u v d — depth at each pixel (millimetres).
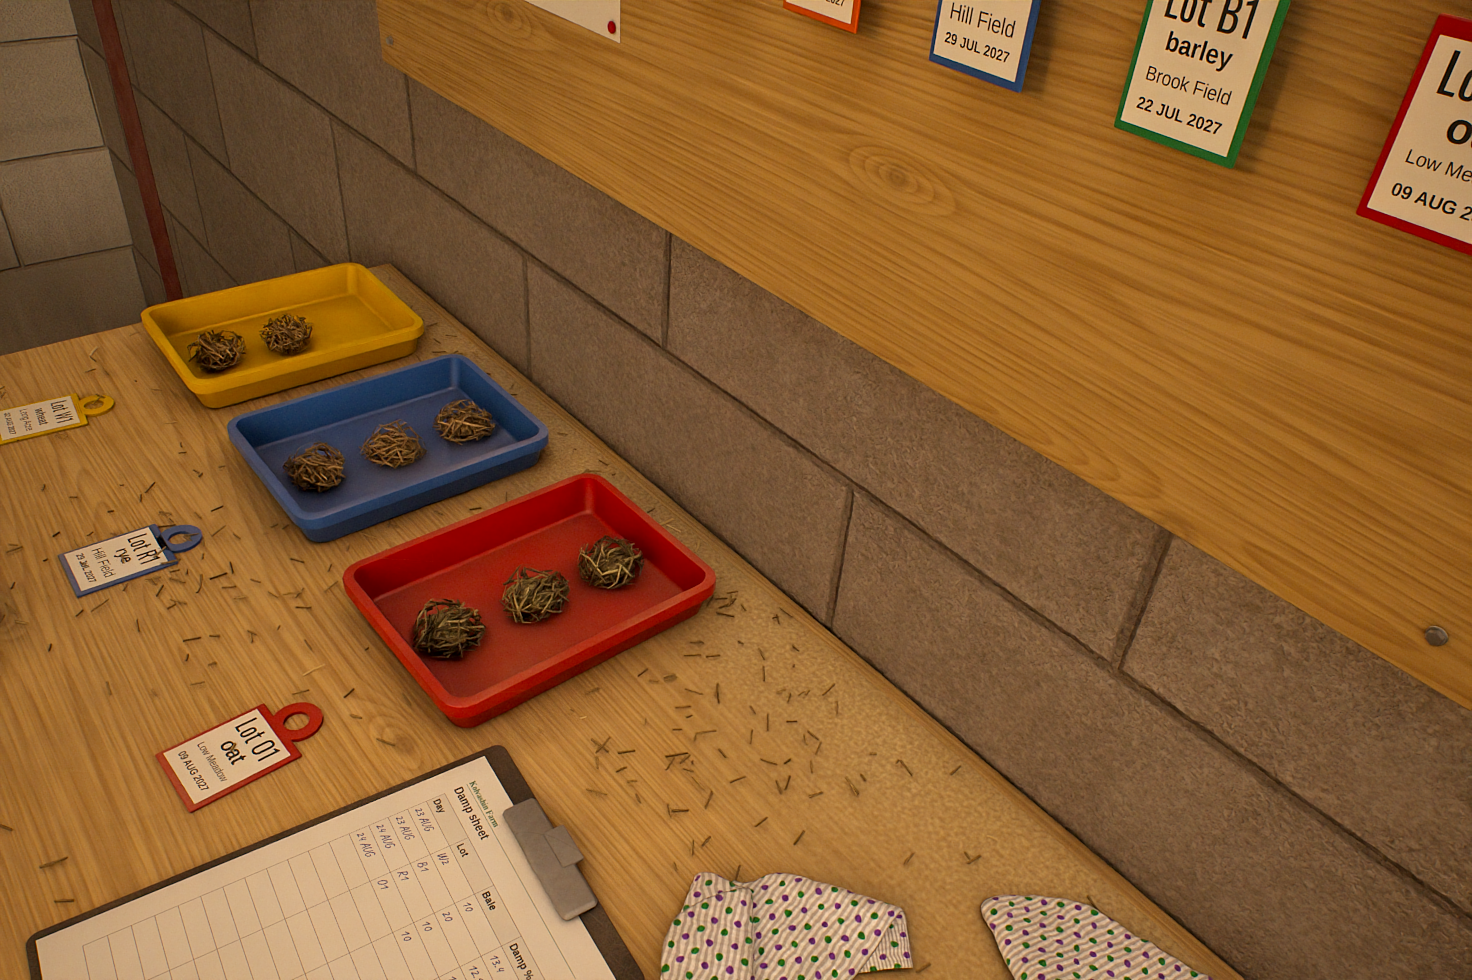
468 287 1337
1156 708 725
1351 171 508
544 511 1051
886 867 786
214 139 1955
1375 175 472
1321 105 508
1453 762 582
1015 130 640
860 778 848
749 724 884
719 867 778
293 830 777
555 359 1223
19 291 2706
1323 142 513
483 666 912
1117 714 754
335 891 740
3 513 1032
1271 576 608
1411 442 527
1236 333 577
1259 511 601
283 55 1558
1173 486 638
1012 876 787
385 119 1362
